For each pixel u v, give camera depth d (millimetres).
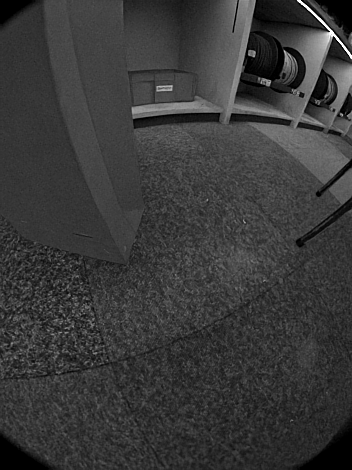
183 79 660
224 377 225
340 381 179
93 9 65
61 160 129
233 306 303
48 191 169
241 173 546
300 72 687
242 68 586
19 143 109
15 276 293
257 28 696
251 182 523
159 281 326
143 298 305
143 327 274
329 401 157
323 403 159
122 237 316
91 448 119
